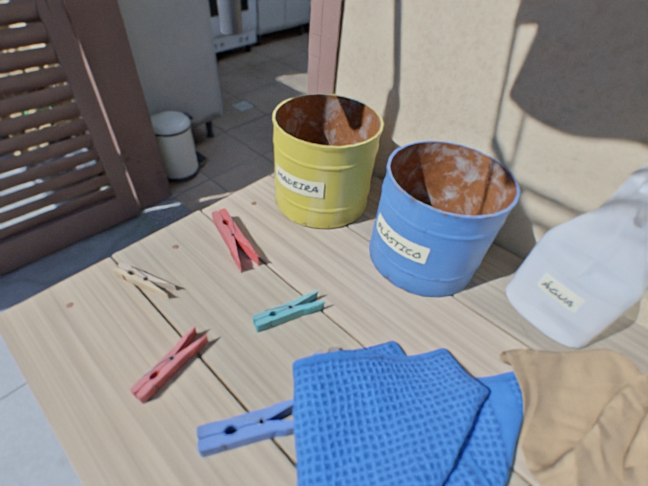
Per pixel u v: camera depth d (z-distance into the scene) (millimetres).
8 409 1046
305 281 417
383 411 295
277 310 372
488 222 336
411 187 456
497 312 405
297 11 3205
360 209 486
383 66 477
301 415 284
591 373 346
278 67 2874
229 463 287
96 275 402
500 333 387
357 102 471
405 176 439
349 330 378
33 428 1017
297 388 297
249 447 296
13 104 1100
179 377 331
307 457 271
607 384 338
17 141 1156
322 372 302
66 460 970
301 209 461
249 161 1970
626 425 313
